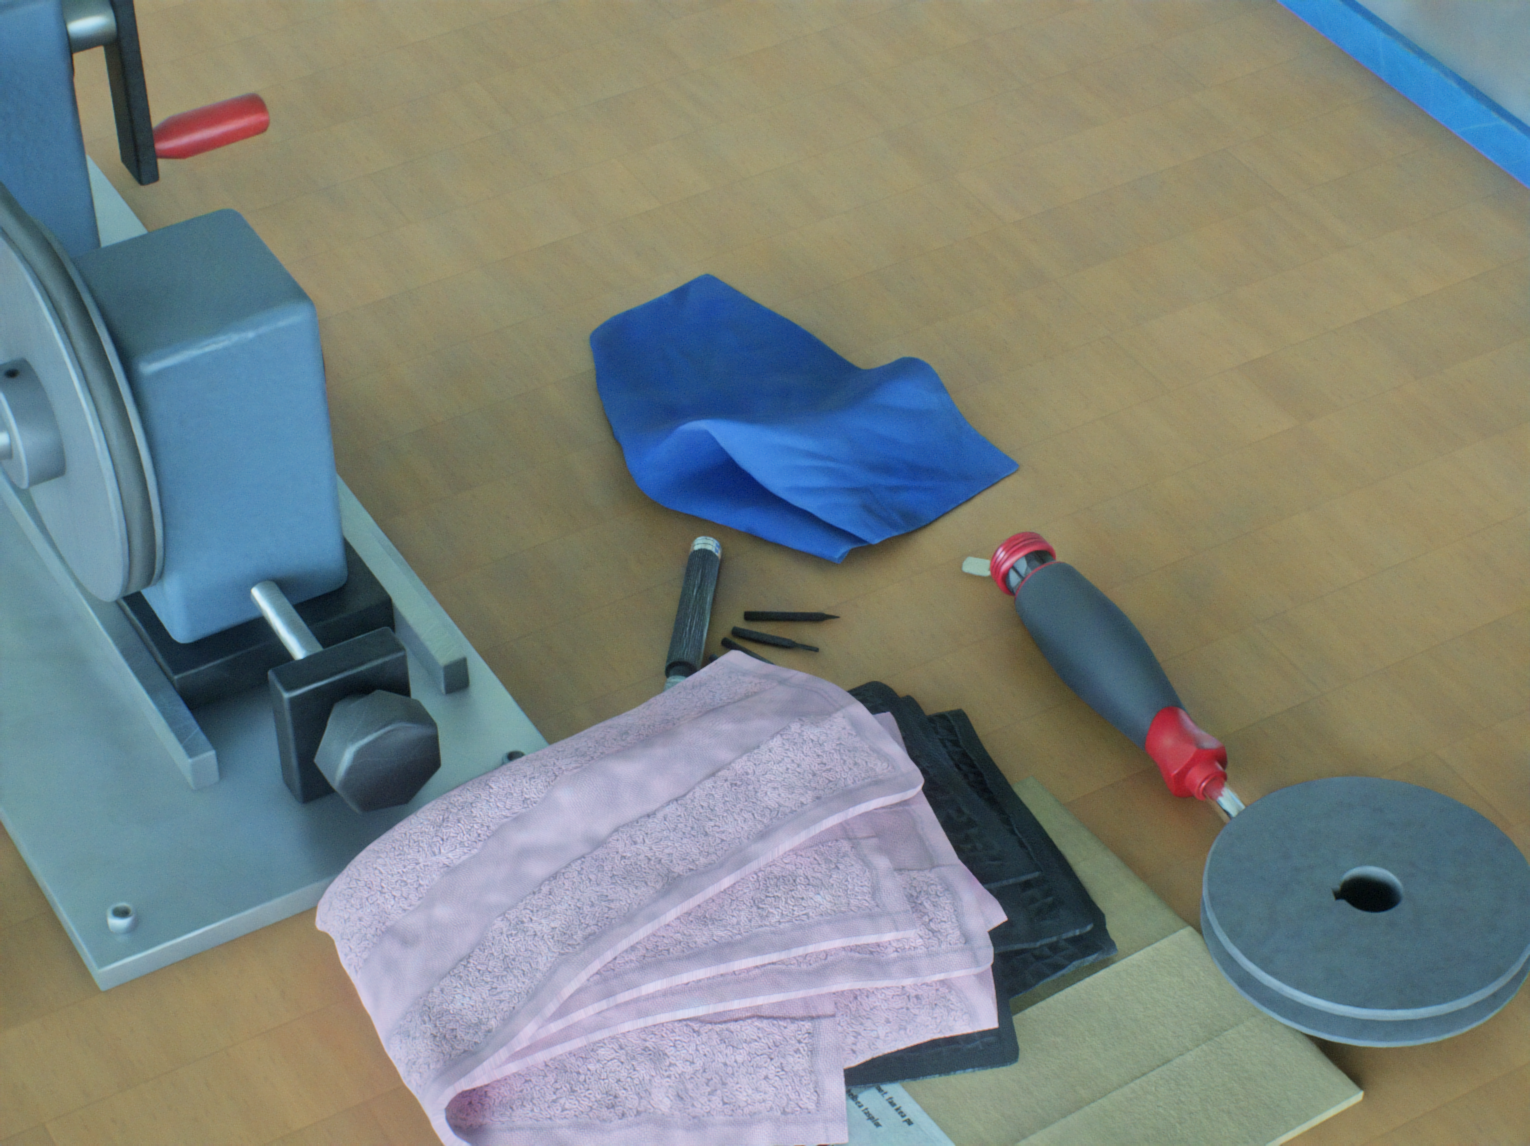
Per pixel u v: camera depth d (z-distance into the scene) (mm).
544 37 1540
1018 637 1229
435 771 1132
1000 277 1396
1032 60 1519
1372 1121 1057
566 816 1086
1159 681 1174
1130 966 1102
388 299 1390
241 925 1120
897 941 1066
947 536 1272
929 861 1089
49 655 1214
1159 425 1320
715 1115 1029
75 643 1219
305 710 1130
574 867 1071
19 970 1113
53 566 1239
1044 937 1097
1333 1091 1061
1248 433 1316
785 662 1221
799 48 1530
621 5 1560
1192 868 1140
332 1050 1085
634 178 1454
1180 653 1221
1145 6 1553
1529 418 1320
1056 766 1178
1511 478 1293
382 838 1100
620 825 1083
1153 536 1270
